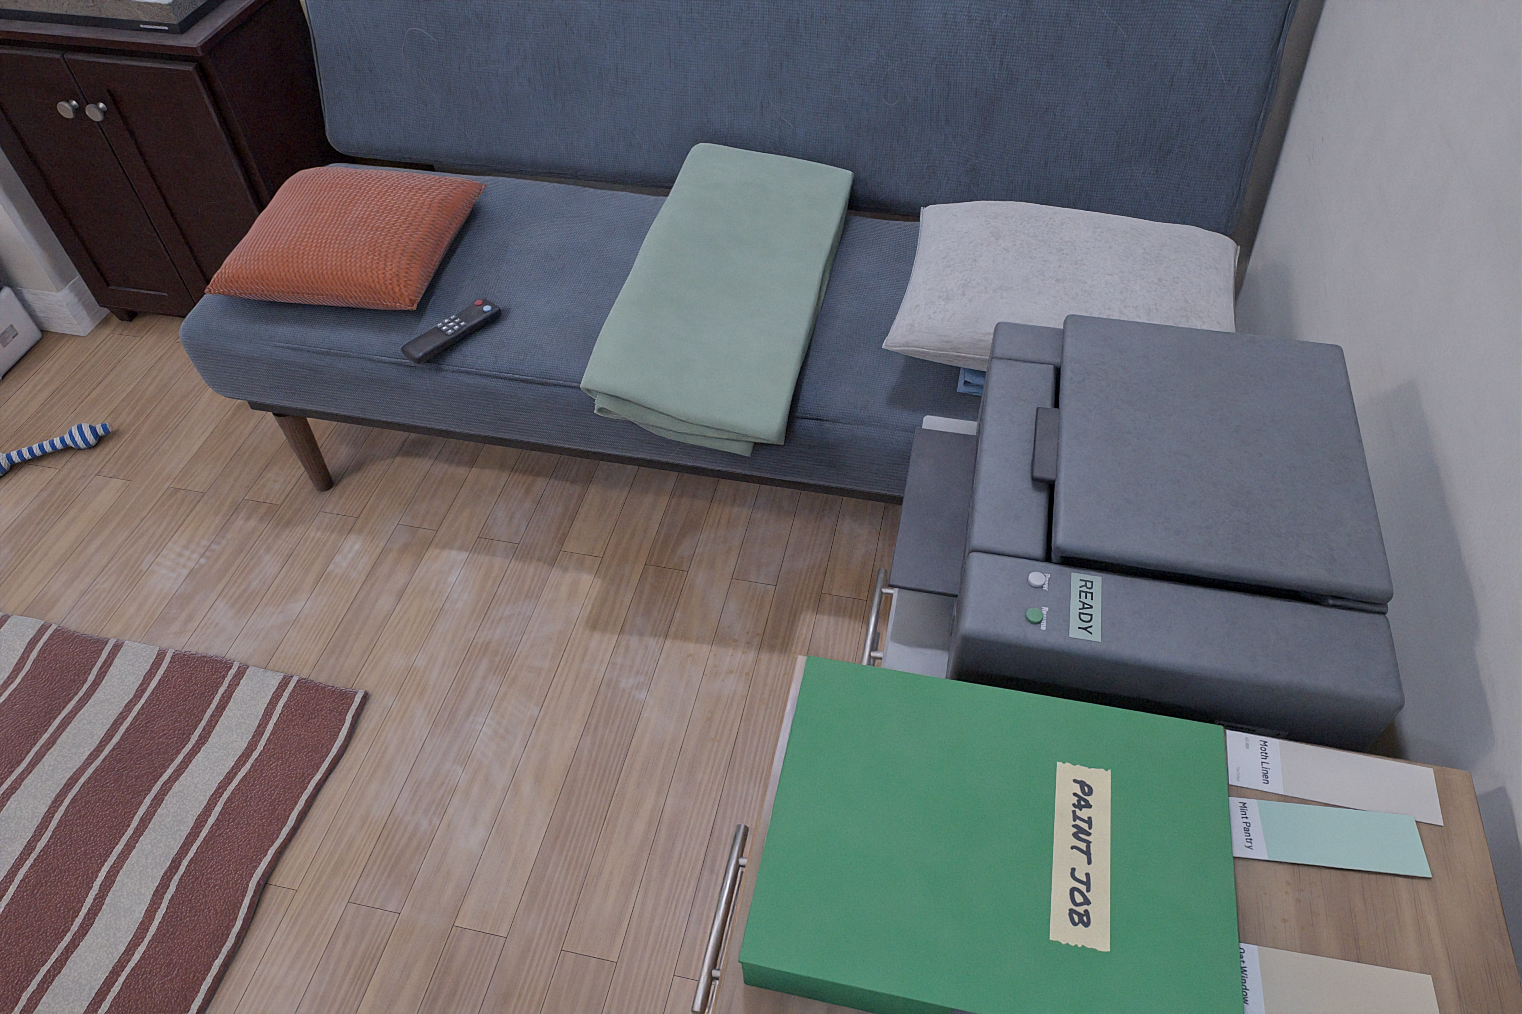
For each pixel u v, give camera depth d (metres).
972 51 1.755
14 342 2.343
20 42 1.912
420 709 1.761
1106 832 0.769
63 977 1.481
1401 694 0.851
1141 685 0.900
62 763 1.701
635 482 2.089
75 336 2.428
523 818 1.630
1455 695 0.972
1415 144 1.253
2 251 2.293
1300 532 0.935
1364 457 0.995
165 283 2.277
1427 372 1.130
